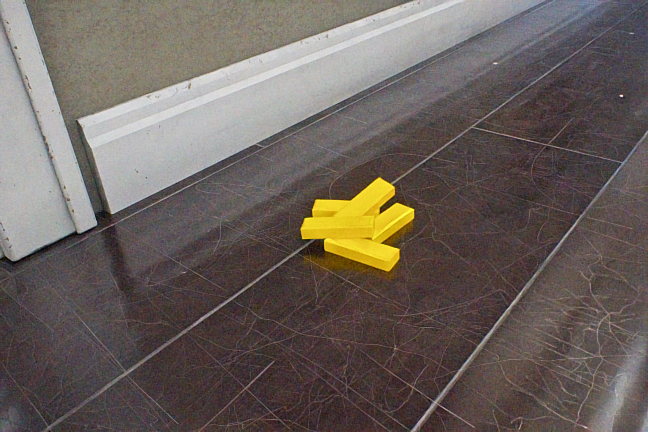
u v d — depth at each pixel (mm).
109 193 468
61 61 415
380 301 361
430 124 603
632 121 580
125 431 286
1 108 378
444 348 323
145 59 469
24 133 395
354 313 353
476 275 378
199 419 290
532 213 441
